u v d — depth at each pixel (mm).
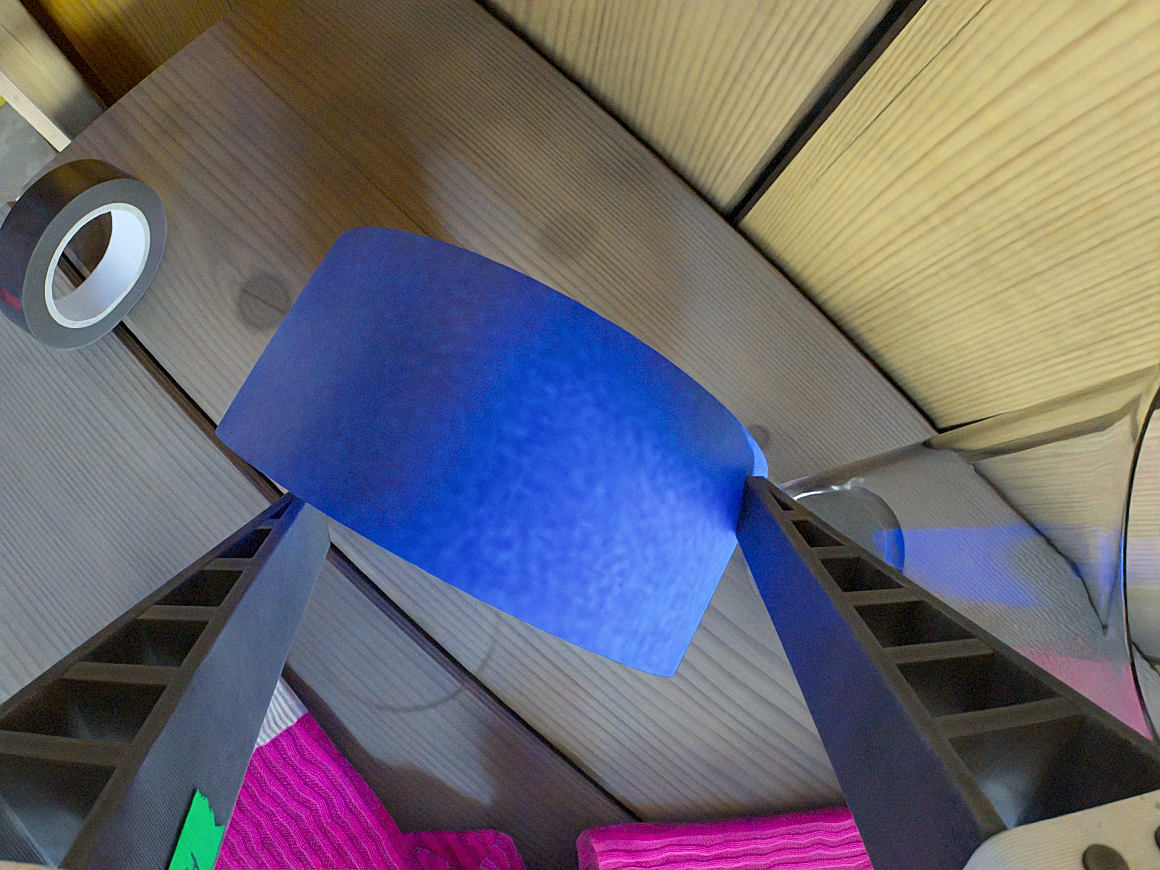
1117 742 63
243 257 212
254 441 105
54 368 196
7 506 187
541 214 232
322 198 220
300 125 222
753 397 235
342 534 205
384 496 96
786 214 229
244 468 204
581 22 223
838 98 175
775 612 110
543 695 209
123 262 195
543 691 209
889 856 69
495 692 208
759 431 234
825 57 166
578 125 240
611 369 105
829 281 240
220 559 93
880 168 182
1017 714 67
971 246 179
